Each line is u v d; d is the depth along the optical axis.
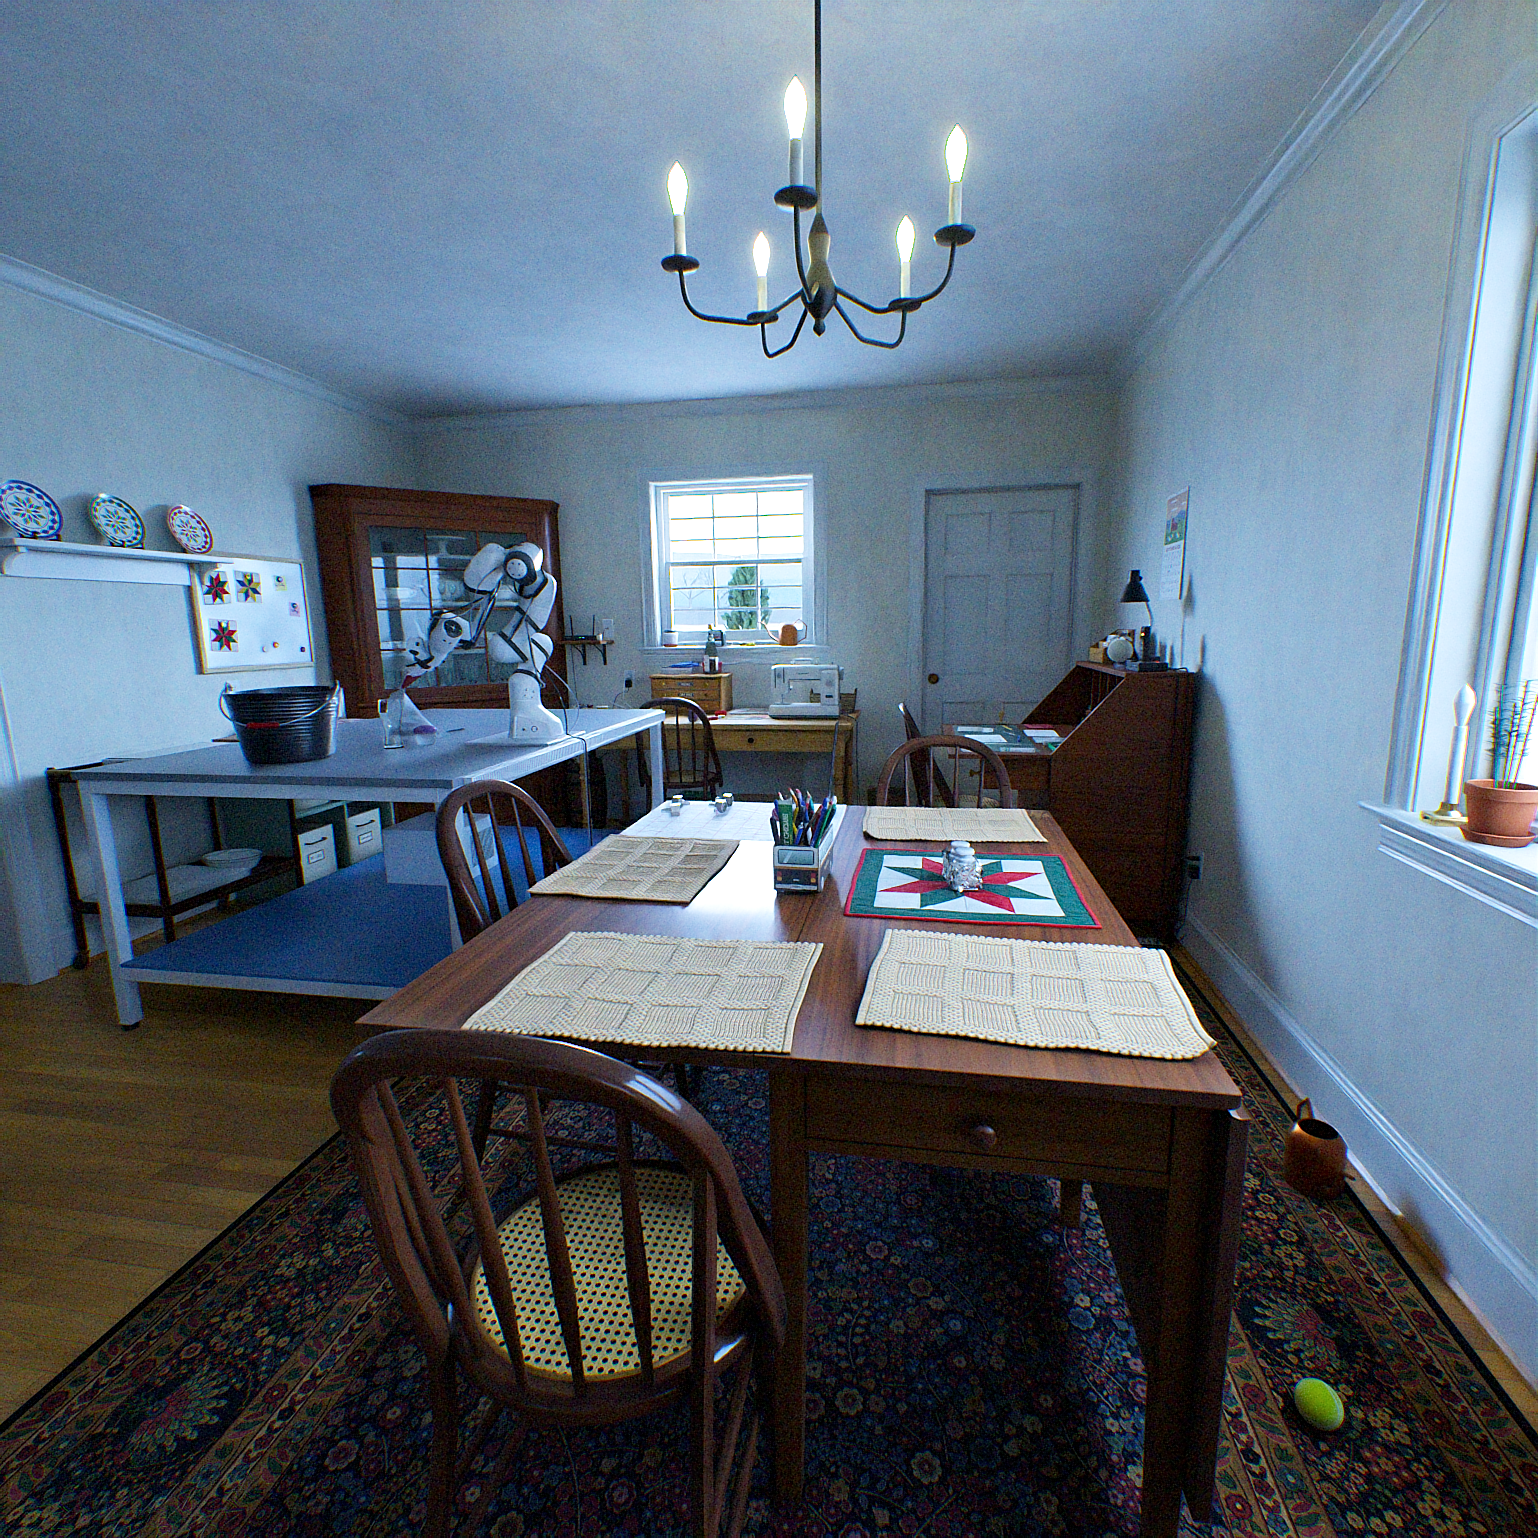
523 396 4.592
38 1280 1.607
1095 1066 0.976
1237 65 1.934
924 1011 1.114
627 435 4.890
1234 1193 0.936
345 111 2.053
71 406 3.084
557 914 1.526
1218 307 2.900
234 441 3.816
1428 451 1.656
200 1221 1.761
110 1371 1.400
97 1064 2.412
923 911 1.503
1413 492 1.731
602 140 2.192
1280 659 2.355
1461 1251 1.517
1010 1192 1.805
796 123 1.223
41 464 2.982
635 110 2.067
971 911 1.498
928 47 1.857
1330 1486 1.184
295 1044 2.511
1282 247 2.387
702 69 1.918
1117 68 1.938
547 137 2.174
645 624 5.067
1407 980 1.724
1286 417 2.342
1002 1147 1.018
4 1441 1.281
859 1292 1.541
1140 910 3.175
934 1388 1.345
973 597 4.780
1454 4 1.622
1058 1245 1.649
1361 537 1.933
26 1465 1.243
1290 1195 1.781
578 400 4.691
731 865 1.819
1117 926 1.421
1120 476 4.294
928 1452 1.241
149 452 3.398
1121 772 3.095
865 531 4.740
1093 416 4.416
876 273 3.052
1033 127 2.164
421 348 3.785
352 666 4.403
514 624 2.856
